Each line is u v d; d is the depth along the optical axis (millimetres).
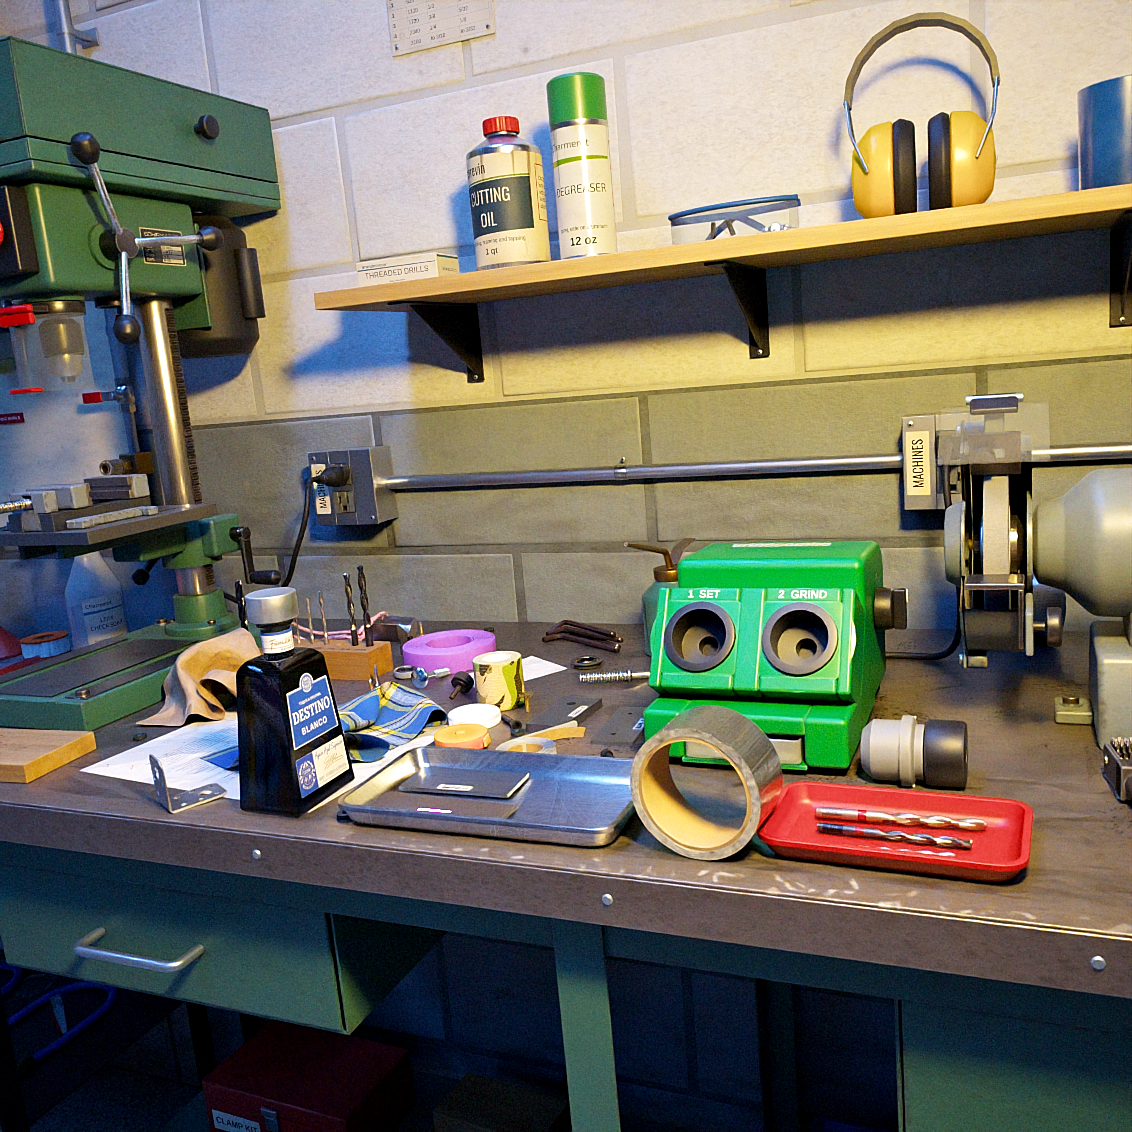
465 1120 1445
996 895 641
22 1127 1482
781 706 864
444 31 1325
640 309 1304
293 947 900
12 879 1030
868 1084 1400
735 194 1231
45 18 1568
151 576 1713
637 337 1313
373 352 1466
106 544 1232
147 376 1343
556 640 1333
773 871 695
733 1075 1478
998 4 1089
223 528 1382
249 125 1390
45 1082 1587
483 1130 1430
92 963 1009
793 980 713
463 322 1373
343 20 1380
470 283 1164
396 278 1274
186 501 1372
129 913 973
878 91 1150
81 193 1179
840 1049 1405
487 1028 1633
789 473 1273
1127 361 1110
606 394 1345
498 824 765
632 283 1276
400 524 1505
